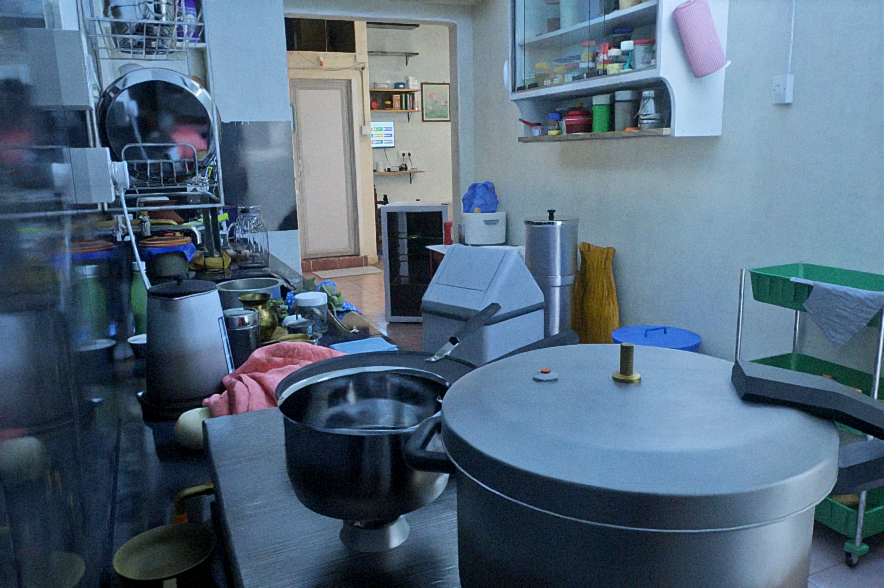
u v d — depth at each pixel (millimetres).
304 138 7011
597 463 329
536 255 3044
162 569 737
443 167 9342
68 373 629
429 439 463
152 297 1163
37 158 586
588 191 3380
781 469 325
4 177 437
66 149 831
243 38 3672
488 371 454
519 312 2553
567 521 337
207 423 922
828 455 343
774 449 336
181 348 1160
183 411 1162
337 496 557
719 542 325
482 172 4410
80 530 591
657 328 2735
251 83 3728
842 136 2132
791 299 2031
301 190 7082
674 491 311
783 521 337
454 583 566
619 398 391
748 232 2504
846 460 391
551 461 336
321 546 625
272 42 3735
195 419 1027
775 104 2342
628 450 332
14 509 364
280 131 3832
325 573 584
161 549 753
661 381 415
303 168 7057
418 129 9100
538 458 340
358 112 7129
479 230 4010
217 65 3643
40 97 650
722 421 359
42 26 730
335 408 690
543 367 454
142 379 1381
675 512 311
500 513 366
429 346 2664
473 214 4001
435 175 9314
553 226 2987
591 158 3329
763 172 2416
